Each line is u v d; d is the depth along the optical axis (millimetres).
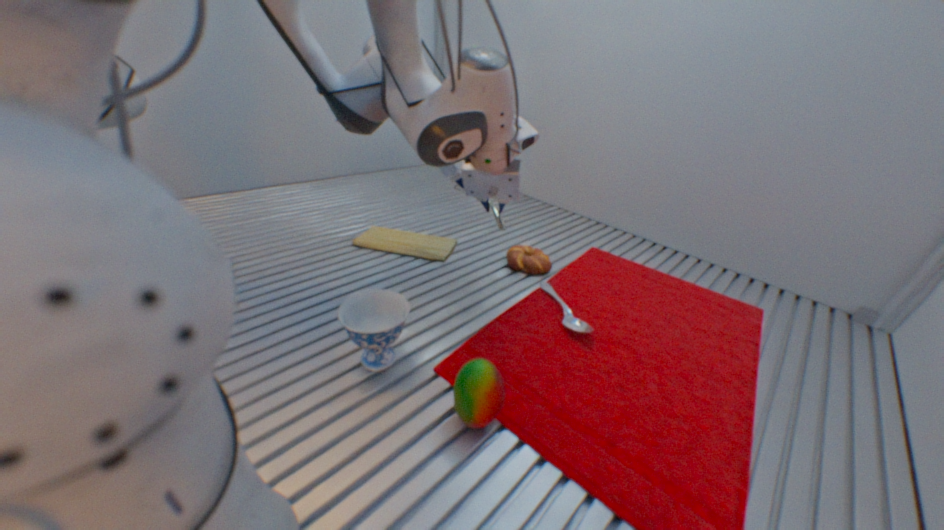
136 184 99
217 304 115
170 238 99
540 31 1069
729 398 512
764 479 412
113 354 86
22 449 78
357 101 563
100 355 83
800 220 768
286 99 1094
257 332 558
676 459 421
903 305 680
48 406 78
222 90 975
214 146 1015
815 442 464
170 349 99
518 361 543
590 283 770
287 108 1106
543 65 1096
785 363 596
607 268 839
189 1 860
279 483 365
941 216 628
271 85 1051
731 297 775
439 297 692
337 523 338
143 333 91
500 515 357
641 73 906
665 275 832
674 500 379
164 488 181
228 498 230
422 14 1289
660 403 494
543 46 1077
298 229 897
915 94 609
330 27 1097
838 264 745
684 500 380
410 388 486
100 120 484
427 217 1038
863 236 706
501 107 480
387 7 400
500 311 660
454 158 496
